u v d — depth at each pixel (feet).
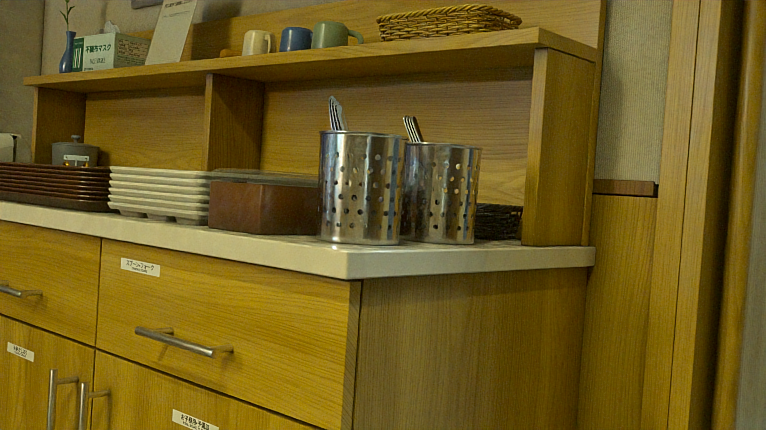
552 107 3.732
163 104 6.546
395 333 2.998
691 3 3.733
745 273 3.745
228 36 5.992
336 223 3.065
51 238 4.285
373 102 4.998
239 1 6.045
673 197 3.768
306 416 2.939
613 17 4.031
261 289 3.125
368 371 2.901
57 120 7.198
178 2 5.937
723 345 3.775
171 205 3.667
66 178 4.184
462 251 3.209
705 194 3.670
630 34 3.969
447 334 3.238
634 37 3.955
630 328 3.933
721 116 3.737
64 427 4.142
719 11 3.647
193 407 3.403
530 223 3.707
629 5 3.976
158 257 3.605
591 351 4.068
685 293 3.720
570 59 3.824
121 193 3.958
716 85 3.664
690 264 3.708
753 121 3.721
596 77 4.012
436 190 3.419
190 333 3.429
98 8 7.441
